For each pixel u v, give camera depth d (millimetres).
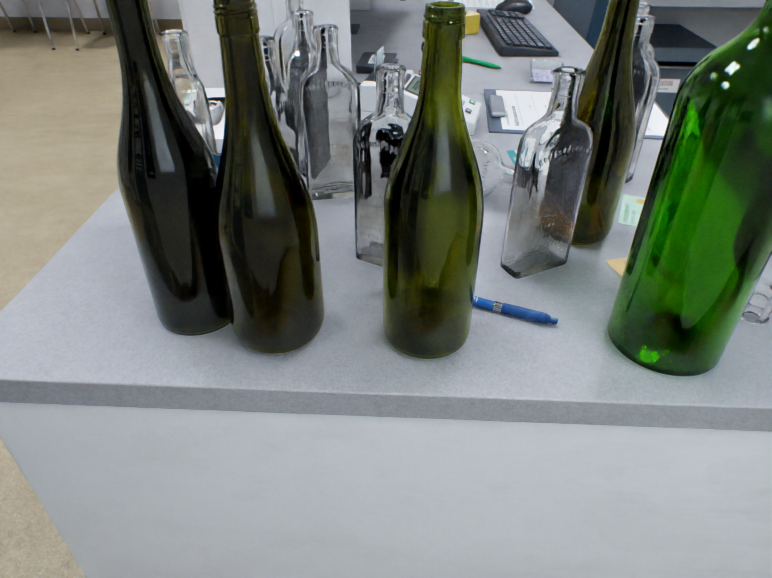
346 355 514
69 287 595
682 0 1979
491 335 537
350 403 486
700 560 612
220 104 890
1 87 3500
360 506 581
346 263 634
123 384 485
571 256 647
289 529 612
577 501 559
